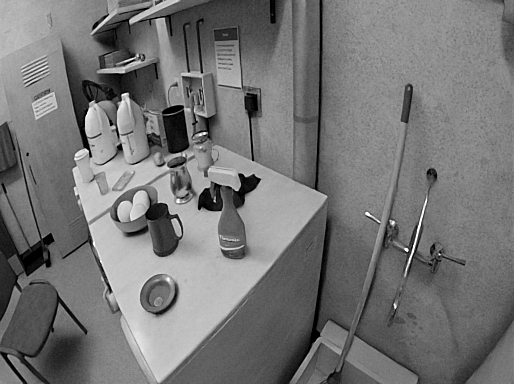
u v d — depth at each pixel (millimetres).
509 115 428
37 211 2051
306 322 1115
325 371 1235
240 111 1243
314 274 997
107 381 1225
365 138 818
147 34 1708
